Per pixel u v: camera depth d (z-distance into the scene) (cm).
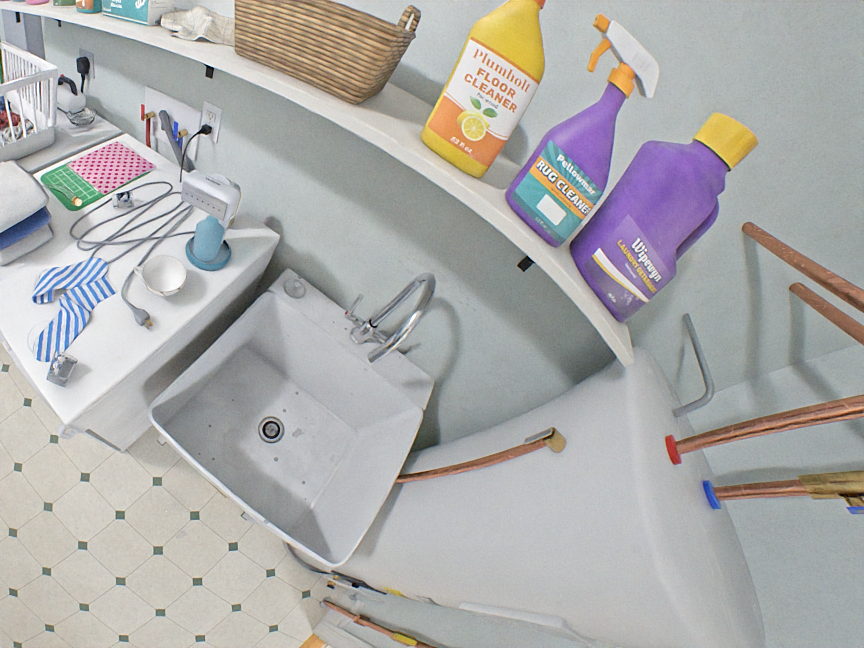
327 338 79.5
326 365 84.6
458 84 25.6
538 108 31.8
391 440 68.1
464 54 23.7
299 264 94.1
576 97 24.7
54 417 126.7
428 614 36.1
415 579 34.0
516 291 48.3
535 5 14.4
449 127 28.5
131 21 54.0
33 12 69.6
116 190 89.5
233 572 88.8
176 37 47.8
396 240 66.9
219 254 78.2
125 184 91.1
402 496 55.1
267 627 68.0
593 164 15.9
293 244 91.7
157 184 93.3
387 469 59.0
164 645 59.7
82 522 97.3
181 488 113.9
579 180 17.9
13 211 62.2
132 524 100.4
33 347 56.0
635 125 16.0
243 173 91.2
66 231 77.1
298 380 97.5
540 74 17.9
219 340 75.5
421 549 37.4
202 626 68.7
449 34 37.7
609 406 16.2
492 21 19.1
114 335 60.8
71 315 61.6
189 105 90.7
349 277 82.6
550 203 21.8
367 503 53.8
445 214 55.2
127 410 74.6
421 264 64.6
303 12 32.3
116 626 64.4
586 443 17.0
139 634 62.9
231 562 92.1
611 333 16.1
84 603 70.3
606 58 16.3
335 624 60.3
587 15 15.5
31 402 129.1
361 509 53.5
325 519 61.1
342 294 87.4
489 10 29.9
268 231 85.7
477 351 61.1
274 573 88.4
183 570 88.3
